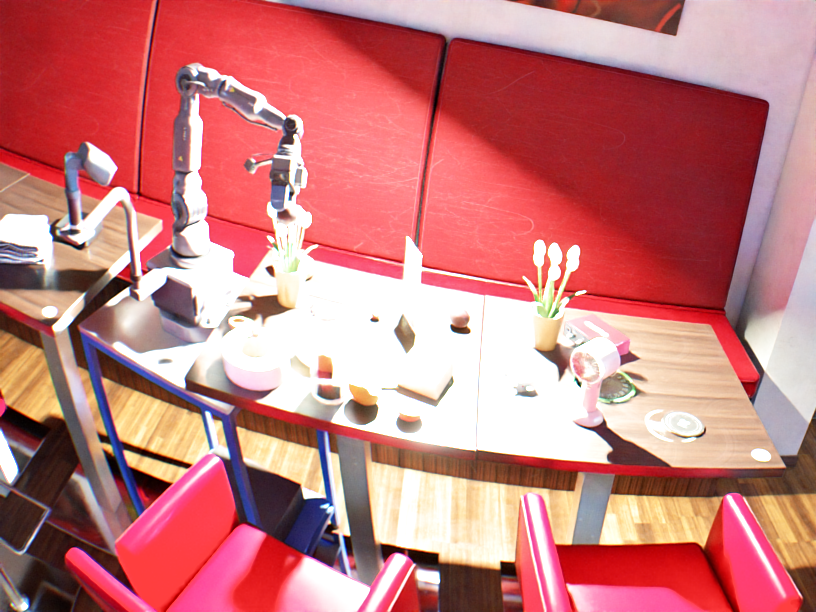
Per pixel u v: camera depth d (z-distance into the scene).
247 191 2.123
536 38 2.523
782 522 2.484
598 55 2.608
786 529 2.442
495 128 2.429
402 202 2.346
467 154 2.407
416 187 2.361
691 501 2.502
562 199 2.537
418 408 1.153
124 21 1.840
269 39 2.098
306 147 2.194
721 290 2.787
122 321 1.056
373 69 2.255
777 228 2.875
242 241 2.034
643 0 2.550
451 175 2.397
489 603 1.659
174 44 1.947
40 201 1.103
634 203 2.626
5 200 0.995
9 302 0.735
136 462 1.412
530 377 1.388
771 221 2.947
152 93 1.930
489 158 2.434
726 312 3.057
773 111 2.869
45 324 0.772
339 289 1.487
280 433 1.961
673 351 1.740
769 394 2.748
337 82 2.212
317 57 2.174
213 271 1.221
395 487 2.023
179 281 1.112
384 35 2.256
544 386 1.417
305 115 2.180
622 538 2.179
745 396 1.606
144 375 0.985
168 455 1.546
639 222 2.641
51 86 1.705
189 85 1.109
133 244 0.973
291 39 2.130
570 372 1.506
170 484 1.425
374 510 1.455
